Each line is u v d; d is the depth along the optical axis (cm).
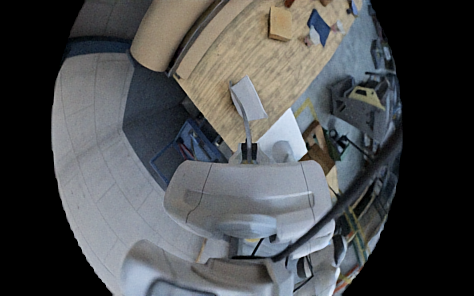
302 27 33.1
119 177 38.3
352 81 76.0
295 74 41.7
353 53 65.9
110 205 24.7
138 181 49.2
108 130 39.1
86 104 15.4
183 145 74.4
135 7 16.4
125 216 29.8
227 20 32.3
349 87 81.2
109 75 24.4
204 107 53.9
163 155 78.4
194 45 35.3
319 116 118.5
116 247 14.0
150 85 61.6
